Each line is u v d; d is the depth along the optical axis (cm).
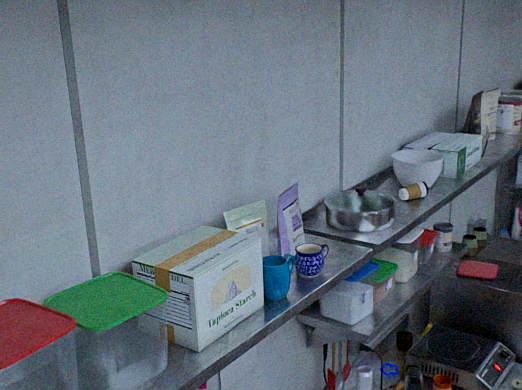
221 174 198.1
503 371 294.4
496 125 362.5
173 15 171.0
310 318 245.2
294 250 204.2
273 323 173.2
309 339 259.0
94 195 159.8
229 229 184.7
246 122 203.7
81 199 156.8
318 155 242.0
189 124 182.9
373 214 226.9
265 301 182.8
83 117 153.3
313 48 227.2
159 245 181.4
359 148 267.1
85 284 154.4
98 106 156.2
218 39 186.7
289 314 179.1
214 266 158.3
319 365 271.0
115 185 164.7
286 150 224.3
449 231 296.1
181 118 179.9
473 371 287.0
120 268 170.9
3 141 137.7
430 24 303.1
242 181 207.1
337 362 284.1
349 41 246.2
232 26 190.7
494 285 311.3
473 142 297.5
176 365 153.9
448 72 330.8
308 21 221.9
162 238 181.9
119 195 166.4
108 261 167.2
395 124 290.9
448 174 286.1
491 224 437.3
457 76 341.7
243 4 193.0
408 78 293.7
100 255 164.6
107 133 159.9
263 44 204.0
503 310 309.5
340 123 251.0
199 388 187.8
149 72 167.6
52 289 154.4
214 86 188.7
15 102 138.4
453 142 295.8
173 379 148.5
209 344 161.8
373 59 264.0
